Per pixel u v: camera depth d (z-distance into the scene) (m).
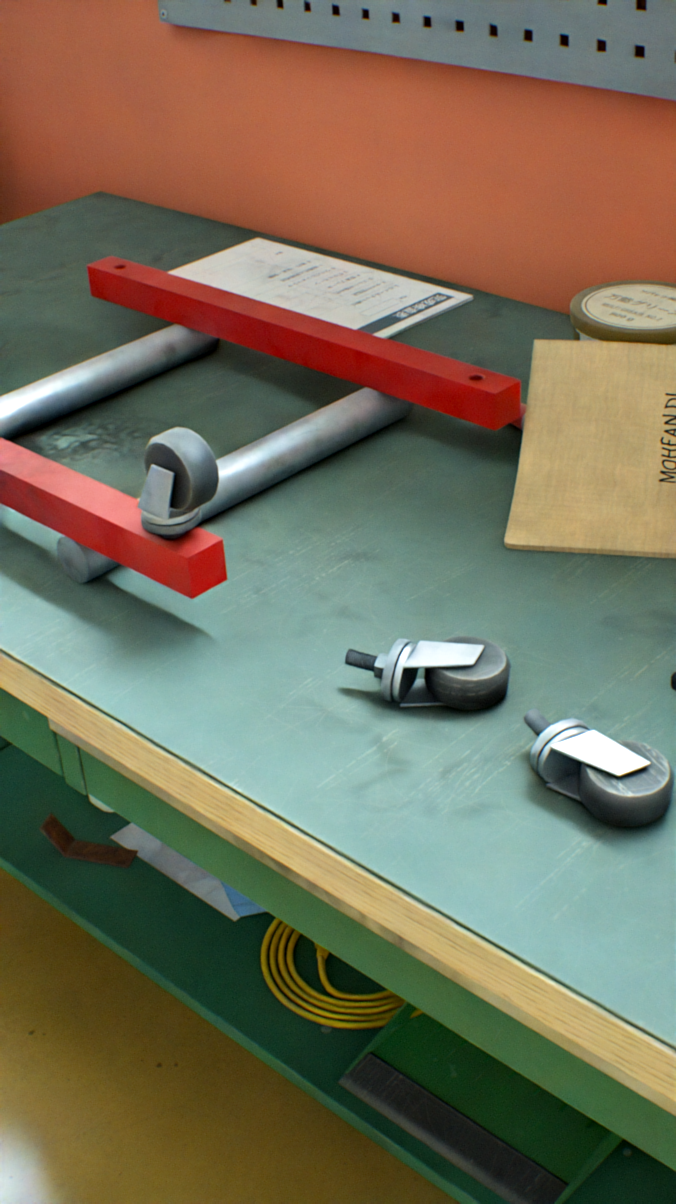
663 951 0.719
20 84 1.845
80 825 1.764
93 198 1.801
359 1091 1.411
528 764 0.847
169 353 1.322
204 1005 1.515
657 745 0.854
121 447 1.216
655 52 1.202
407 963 0.886
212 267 1.556
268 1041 1.471
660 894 0.752
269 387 1.300
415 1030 1.468
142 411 1.273
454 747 0.863
